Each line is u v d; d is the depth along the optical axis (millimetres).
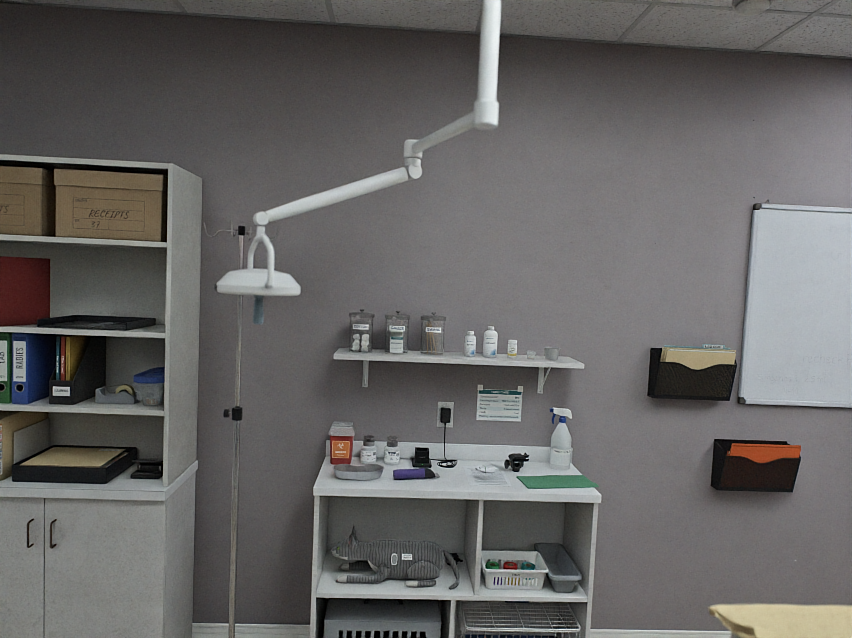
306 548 2621
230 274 1744
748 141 2596
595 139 2563
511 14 2317
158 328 2360
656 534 2694
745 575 2728
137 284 2499
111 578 2233
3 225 2163
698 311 2635
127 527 2223
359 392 2586
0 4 2411
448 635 2306
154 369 2422
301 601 2635
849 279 2646
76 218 2173
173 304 2227
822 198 2628
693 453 2677
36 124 2448
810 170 2617
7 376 2217
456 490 2233
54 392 2238
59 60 2436
